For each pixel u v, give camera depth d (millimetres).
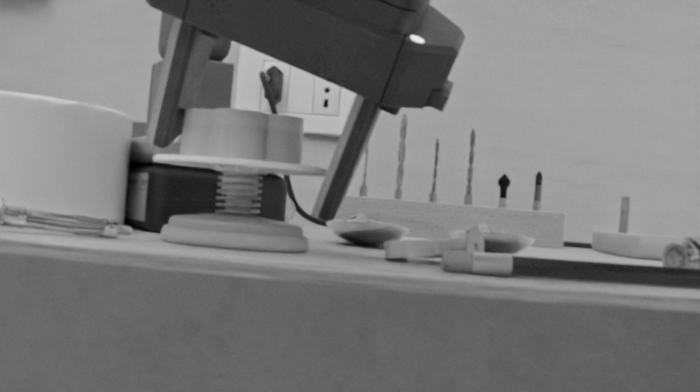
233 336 249
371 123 314
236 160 315
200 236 322
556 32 777
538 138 776
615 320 244
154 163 411
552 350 245
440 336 246
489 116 778
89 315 252
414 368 246
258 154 330
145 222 395
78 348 252
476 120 779
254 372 249
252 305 249
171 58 320
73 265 252
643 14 773
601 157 773
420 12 290
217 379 249
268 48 296
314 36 291
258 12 291
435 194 703
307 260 298
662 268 295
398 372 247
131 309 251
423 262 342
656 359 243
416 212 684
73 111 354
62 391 252
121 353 251
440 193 779
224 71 454
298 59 295
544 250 605
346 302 248
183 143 340
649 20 773
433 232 683
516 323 245
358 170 783
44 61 800
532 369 245
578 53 775
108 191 381
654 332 243
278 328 249
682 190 768
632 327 244
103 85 797
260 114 330
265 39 295
